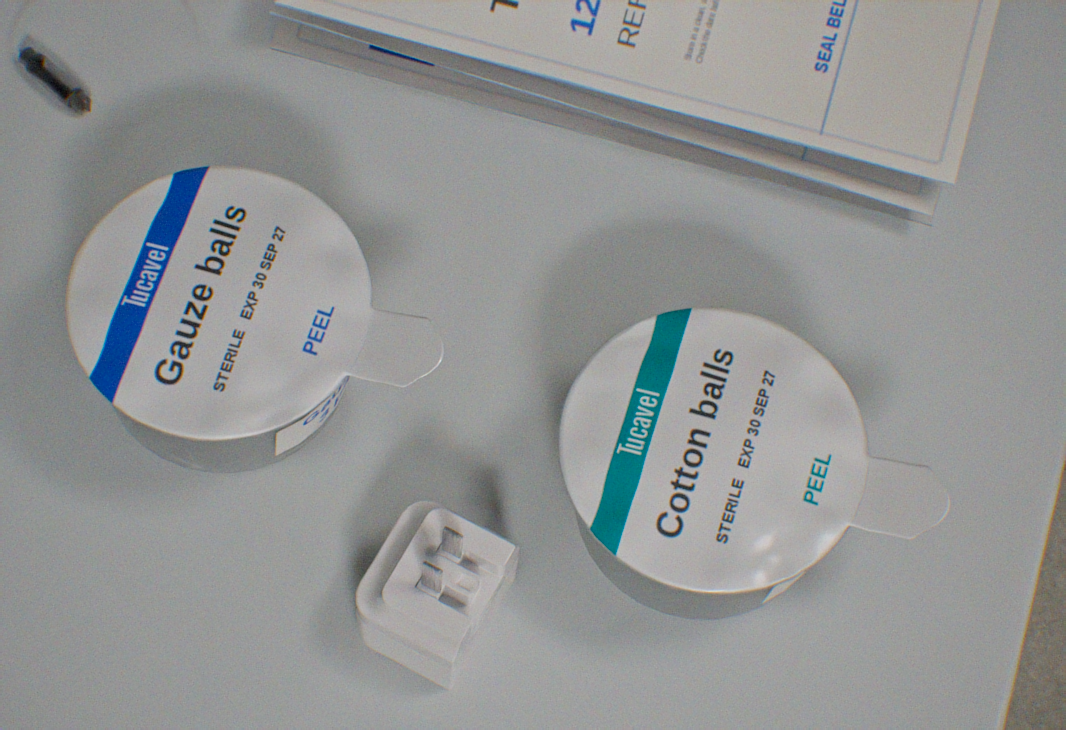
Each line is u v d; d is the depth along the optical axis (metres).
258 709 0.827
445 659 0.808
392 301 0.889
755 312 0.893
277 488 0.858
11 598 0.839
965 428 0.878
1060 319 0.896
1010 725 1.781
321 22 0.917
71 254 0.891
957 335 0.892
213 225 0.843
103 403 0.868
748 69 0.898
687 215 0.907
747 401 0.825
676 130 0.905
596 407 0.824
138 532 0.850
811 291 0.897
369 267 0.894
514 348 0.883
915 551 0.858
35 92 0.917
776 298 0.895
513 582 0.848
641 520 0.807
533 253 0.899
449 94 0.922
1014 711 1.786
